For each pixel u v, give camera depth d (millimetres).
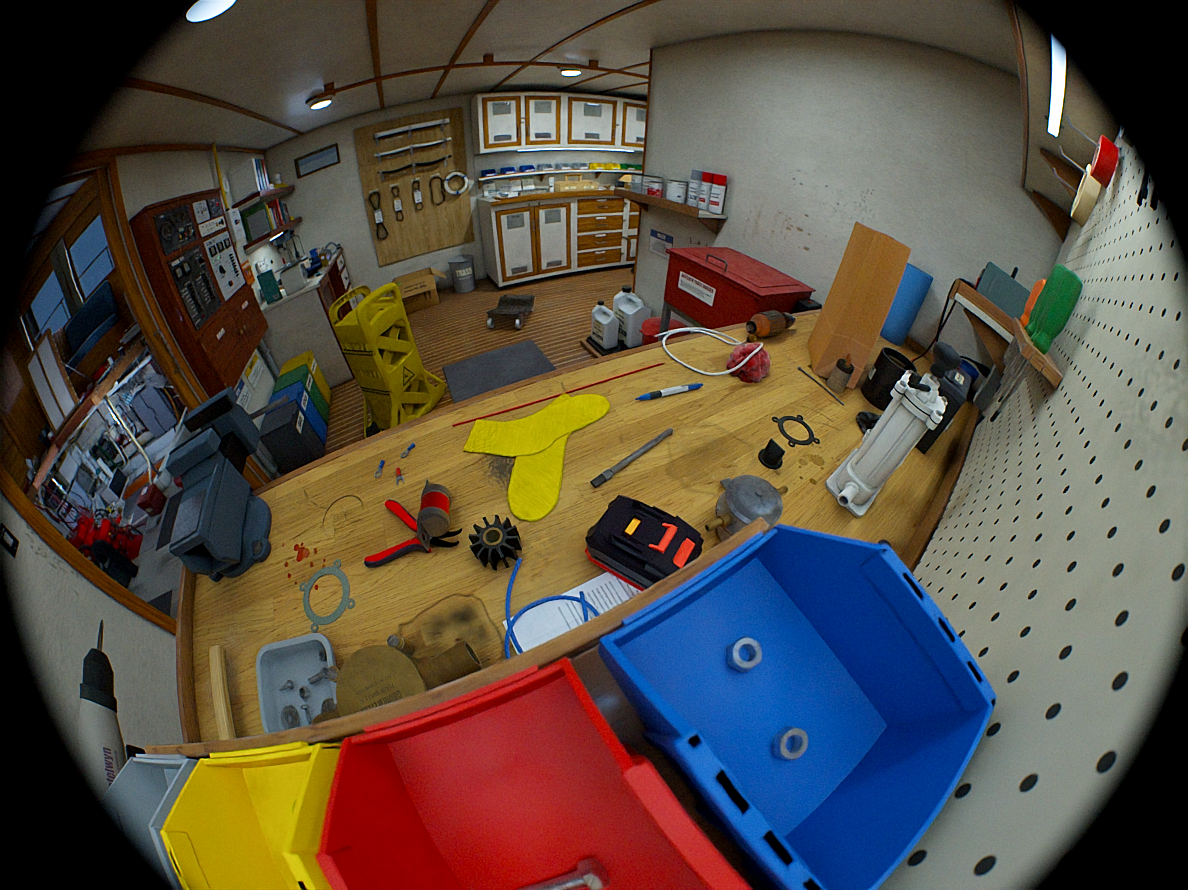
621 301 2156
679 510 426
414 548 365
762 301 987
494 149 2150
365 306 1170
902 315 776
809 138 795
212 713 158
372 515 397
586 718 101
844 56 436
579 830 71
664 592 128
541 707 103
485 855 60
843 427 549
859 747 83
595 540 342
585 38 900
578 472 461
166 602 771
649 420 534
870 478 390
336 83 726
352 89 903
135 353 896
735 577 140
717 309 1158
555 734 97
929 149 454
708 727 98
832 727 91
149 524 1031
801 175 924
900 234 725
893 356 578
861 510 417
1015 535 107
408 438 492
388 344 1393
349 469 446
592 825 73
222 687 171
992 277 394
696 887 52
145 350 1010
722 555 139
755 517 331
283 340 1584
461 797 76
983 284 426
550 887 50
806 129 778
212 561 266
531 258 2926
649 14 611
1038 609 53
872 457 379
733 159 1134
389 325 1351
